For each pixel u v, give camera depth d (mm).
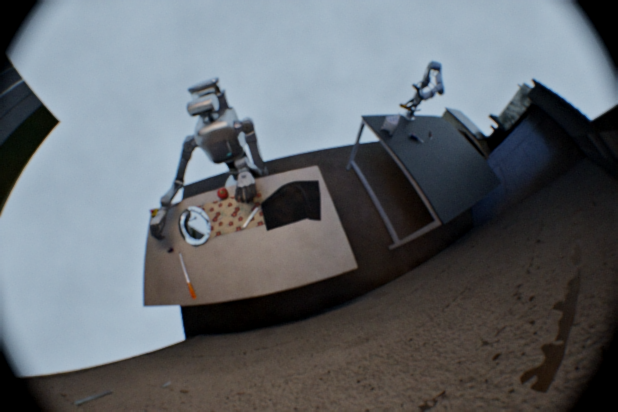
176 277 777
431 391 139
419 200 1981
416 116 1543
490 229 994
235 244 907
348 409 180
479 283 411
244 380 363
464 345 201
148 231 914
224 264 844
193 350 684
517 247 392
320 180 1144
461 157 1224
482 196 984
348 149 2428
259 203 1045
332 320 935
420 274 1136
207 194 1081
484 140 1708
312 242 923
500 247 538
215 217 989
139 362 366
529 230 405
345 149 2426
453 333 268
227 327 1234
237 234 938
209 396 251
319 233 951
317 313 1275
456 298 429
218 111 980
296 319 1248
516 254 358
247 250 892
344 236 942
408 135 1313
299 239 932
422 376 190
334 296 1428
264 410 211
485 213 1552
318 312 1297
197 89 795
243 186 859
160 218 784
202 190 2030
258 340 848
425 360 235
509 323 147
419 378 189
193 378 343
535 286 155
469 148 1333
